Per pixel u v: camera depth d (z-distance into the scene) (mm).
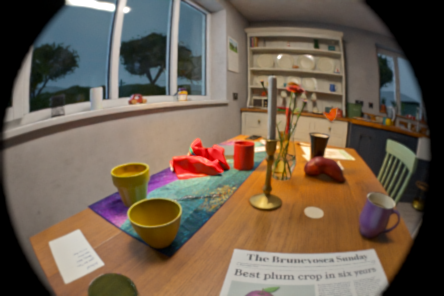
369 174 647
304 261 271
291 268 261
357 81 1996
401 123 1749
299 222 403
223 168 727
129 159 1023
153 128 1166
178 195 542
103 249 302
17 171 427
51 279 182
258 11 2030
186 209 471
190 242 354
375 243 275
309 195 525
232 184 615
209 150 744
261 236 368
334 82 2149
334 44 1967
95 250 293
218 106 1911
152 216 375
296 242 338
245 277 253
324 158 617
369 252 245
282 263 275
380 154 1632
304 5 1599
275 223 409
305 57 2230
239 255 303
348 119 1846
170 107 1279
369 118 1919
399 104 1817
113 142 907
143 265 282
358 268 219
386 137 1549
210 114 1789
